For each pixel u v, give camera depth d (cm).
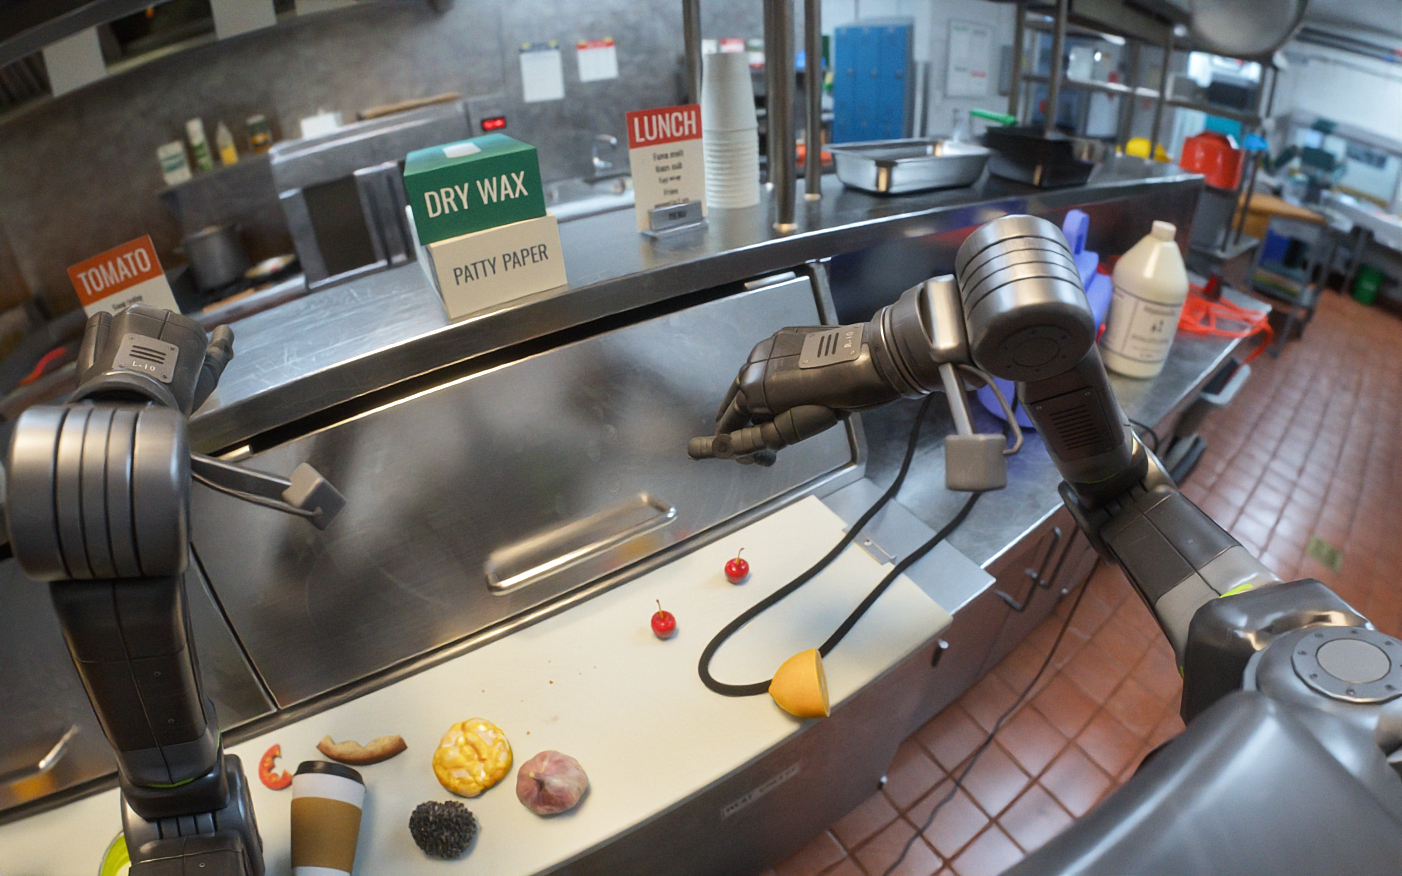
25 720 30.8
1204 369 102.5
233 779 27.1
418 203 45.9
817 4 67.4
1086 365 28.6
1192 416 134.3
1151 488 41.3
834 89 489.0
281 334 53.5
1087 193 99.8
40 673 32.2
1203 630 23.6
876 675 51.1
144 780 19.8
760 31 314.4
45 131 140.2
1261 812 9.8
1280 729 11.5
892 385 33.0
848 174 86.4
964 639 100.4
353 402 71.9
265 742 43.3
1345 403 242.6
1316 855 8.3
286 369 46.0
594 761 44.9
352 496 48.4
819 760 69.1
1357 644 15.7
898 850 109.3
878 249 112.8
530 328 55.1
